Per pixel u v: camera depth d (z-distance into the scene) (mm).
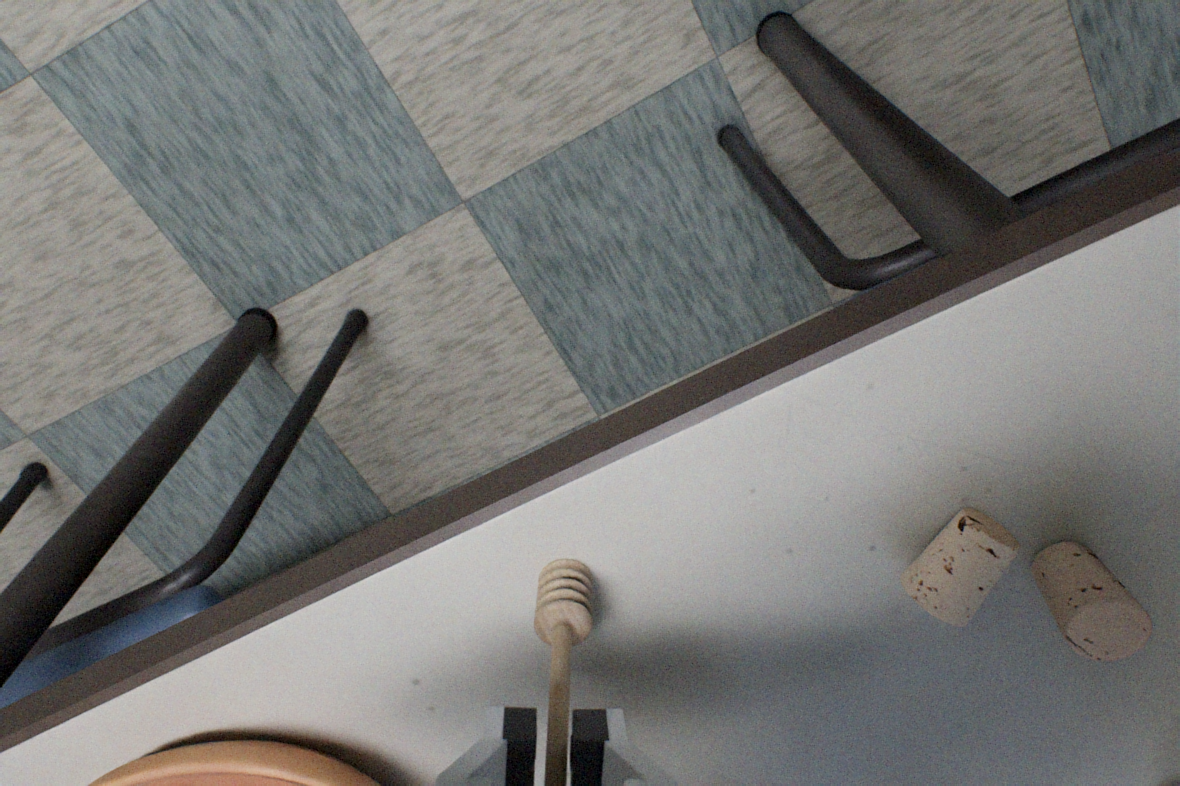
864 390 321
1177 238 296
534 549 353
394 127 1024
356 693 386
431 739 398
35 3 979
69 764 404
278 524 1263
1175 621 362
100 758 402
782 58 837
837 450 332
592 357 1145
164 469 860
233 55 995
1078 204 311
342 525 1263
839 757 398
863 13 967
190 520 1261
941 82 997
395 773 406
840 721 389
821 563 354
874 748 395
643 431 334
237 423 1194
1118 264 300
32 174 1056
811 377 319
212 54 995
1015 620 364
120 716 392
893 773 401
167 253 1094
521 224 1070
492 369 1154
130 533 1271
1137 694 378
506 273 1097
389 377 1161
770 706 387
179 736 397
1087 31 975
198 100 1016
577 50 985
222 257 1095
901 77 994
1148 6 965
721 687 383
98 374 1165
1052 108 1008
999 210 414
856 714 387
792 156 1031
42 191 1065
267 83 1007
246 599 390
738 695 384
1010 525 345
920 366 316
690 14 969
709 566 356
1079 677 376
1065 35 977
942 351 314
